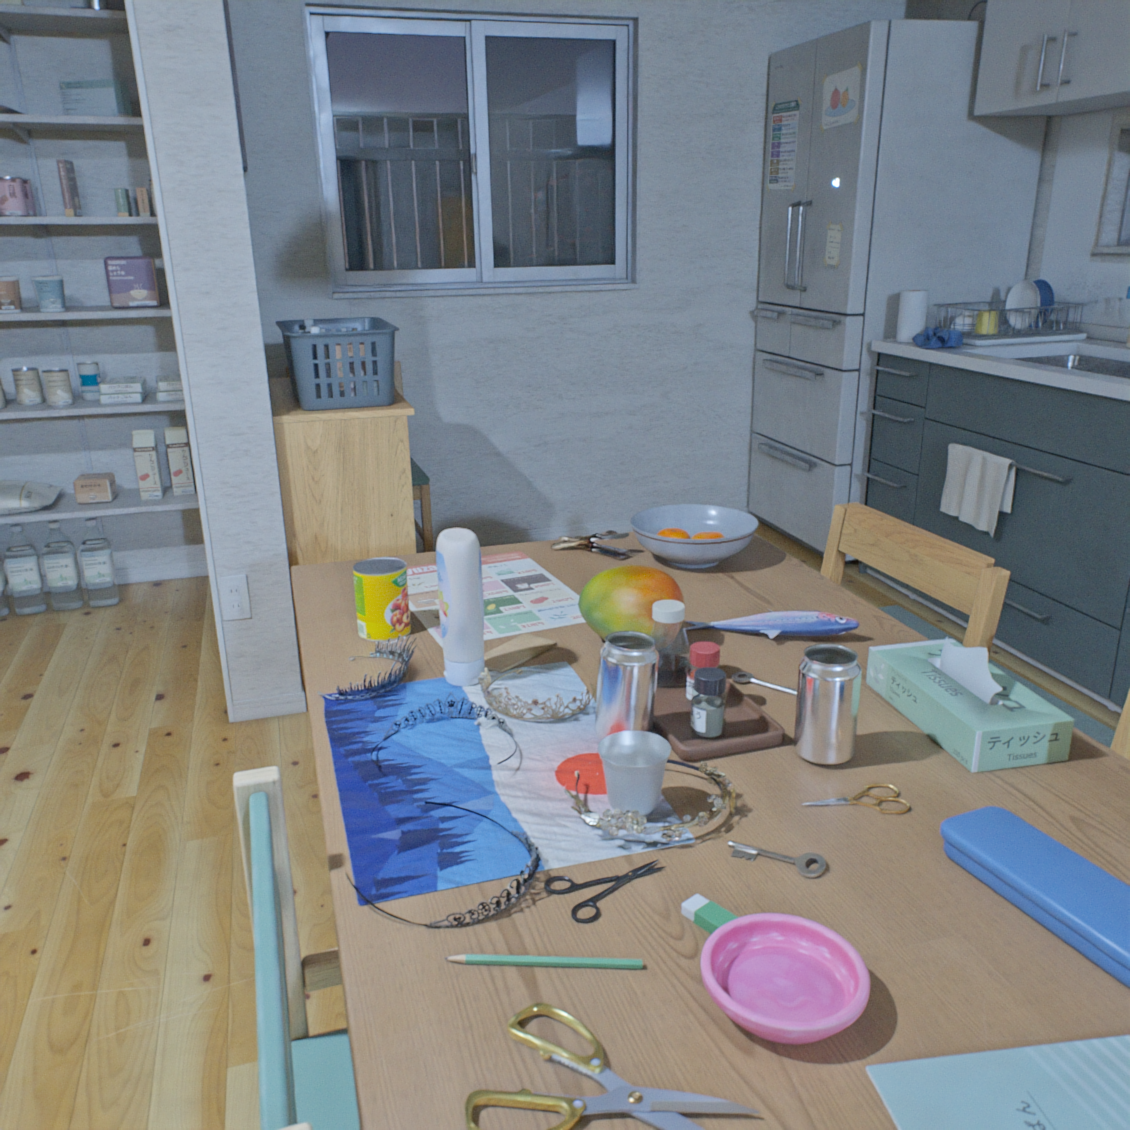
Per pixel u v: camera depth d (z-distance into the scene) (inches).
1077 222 136.64
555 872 37.03
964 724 43.41
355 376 105.28
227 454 100.15
